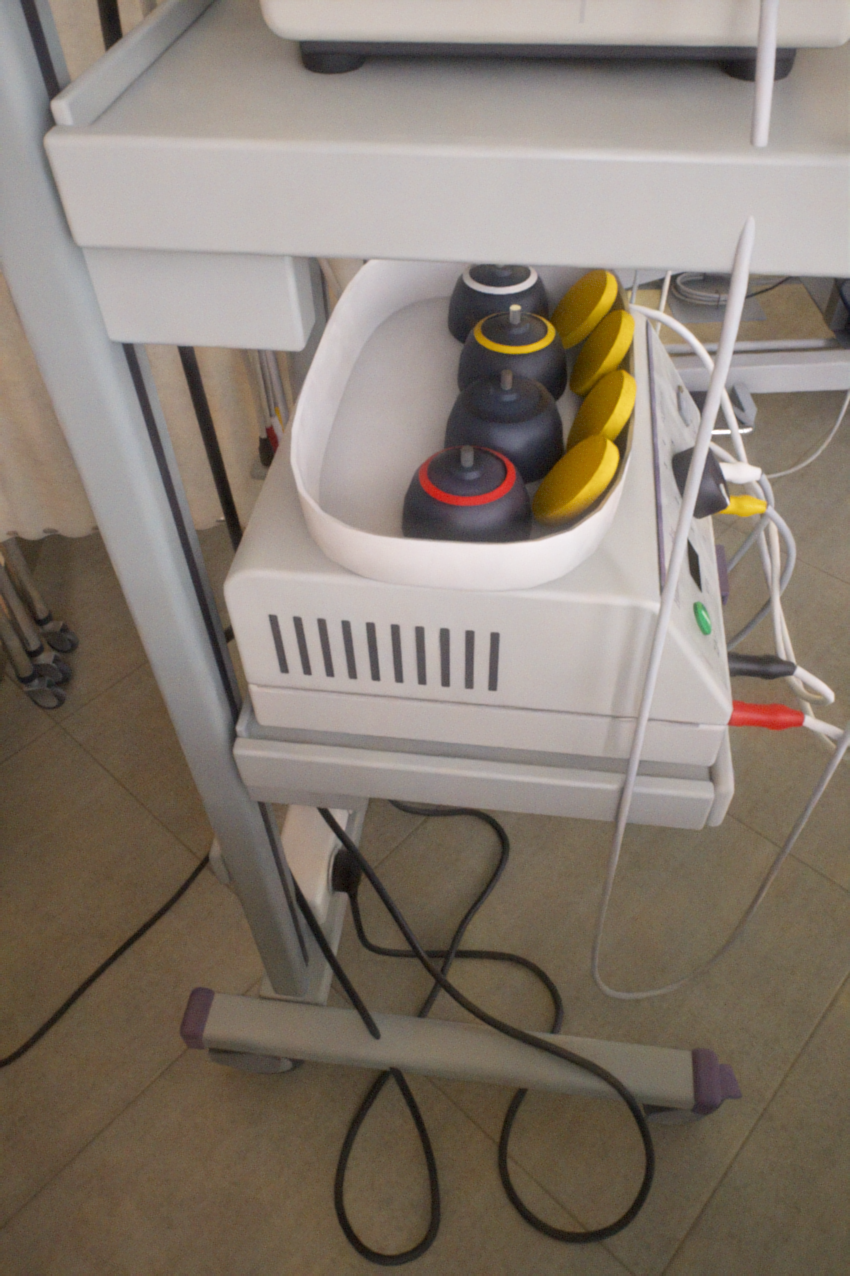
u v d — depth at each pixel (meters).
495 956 0.973
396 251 0.297
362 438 0.500
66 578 1.383
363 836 1.080
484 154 0.272
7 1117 0.885
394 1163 0.851
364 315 0.569
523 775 0.511
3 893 1.041
